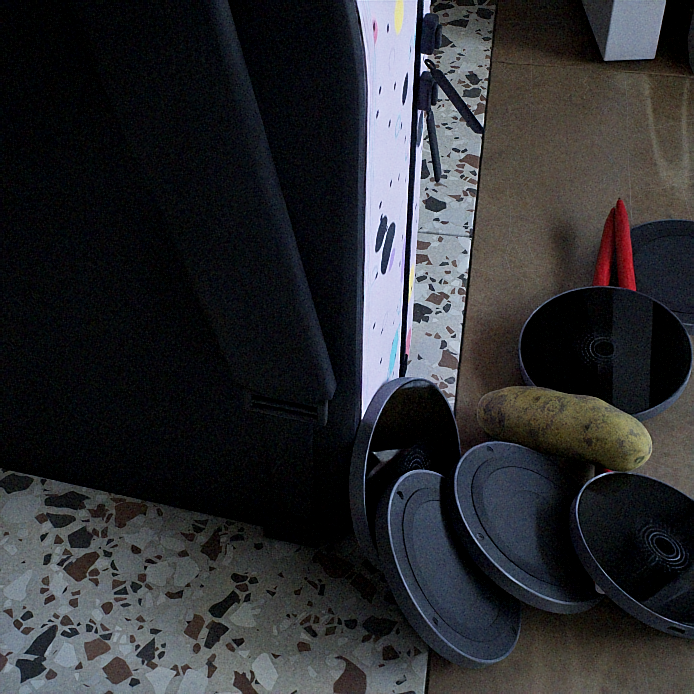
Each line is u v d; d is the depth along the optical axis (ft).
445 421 2.291
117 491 2.369
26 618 2.200
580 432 2.293
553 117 3.169
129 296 1.981
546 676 2.130
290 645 2.167
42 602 2.222
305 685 2.117
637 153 3.074
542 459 2.338
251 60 1.625
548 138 3.112
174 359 2.058
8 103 1.772
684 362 2.508
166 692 2.107
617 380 2.494
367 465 2.077
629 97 3.227
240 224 1.757
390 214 1.939
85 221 1.892
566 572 2.165
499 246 2.848
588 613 2.212
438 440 2.272
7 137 1.818
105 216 1.875
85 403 2.200
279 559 2.284
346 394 2.023
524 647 2.167
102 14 1.576
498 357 2.620
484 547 2.107
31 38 1.685
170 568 2.270
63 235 1.924
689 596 2.132
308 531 2.255
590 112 3.184
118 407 2.184
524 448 2.333
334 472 2.164
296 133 1.689
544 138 3.112
